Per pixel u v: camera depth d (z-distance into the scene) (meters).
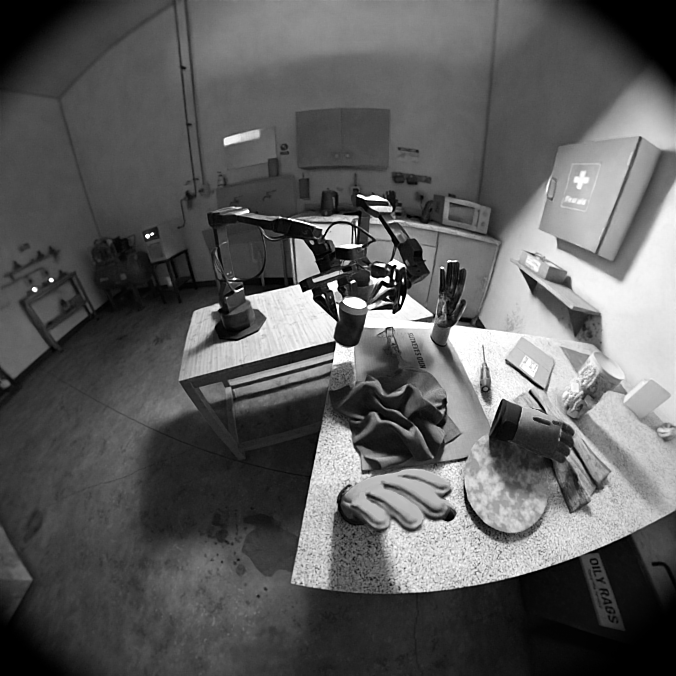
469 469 0.310
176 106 1.215
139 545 0.555
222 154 1.653
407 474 0.192
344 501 0.225
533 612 0.282
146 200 1.962
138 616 0.313
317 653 0.331
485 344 0.604
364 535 0.256
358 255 0.414
